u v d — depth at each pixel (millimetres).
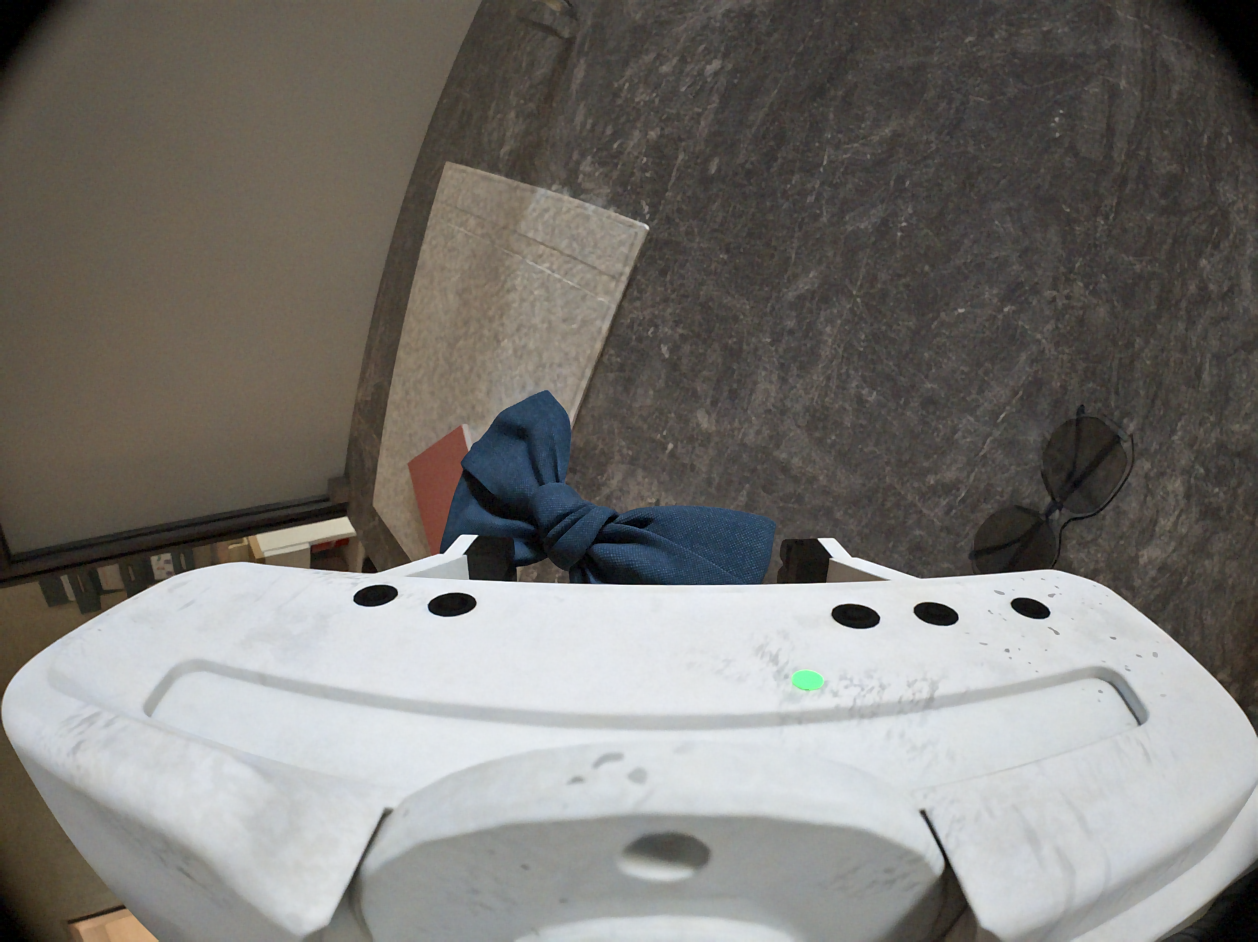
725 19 358
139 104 349
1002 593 83
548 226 529
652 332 472
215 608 77
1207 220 166
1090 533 263
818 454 391
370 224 718
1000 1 211
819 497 395
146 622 65
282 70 460
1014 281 274
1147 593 235
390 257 770
